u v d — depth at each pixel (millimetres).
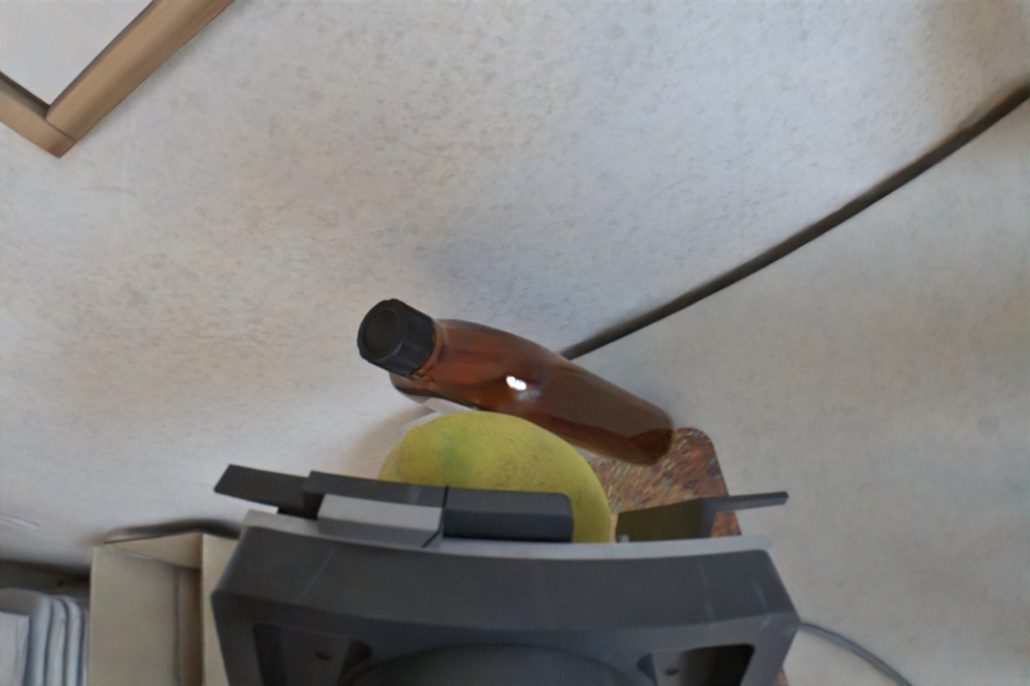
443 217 331
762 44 291
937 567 219
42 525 823
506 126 296
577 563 95
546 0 257
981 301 294
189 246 321
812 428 310
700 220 373
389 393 470
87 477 597
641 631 78
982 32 317
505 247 357
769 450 316
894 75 324
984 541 213
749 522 294
